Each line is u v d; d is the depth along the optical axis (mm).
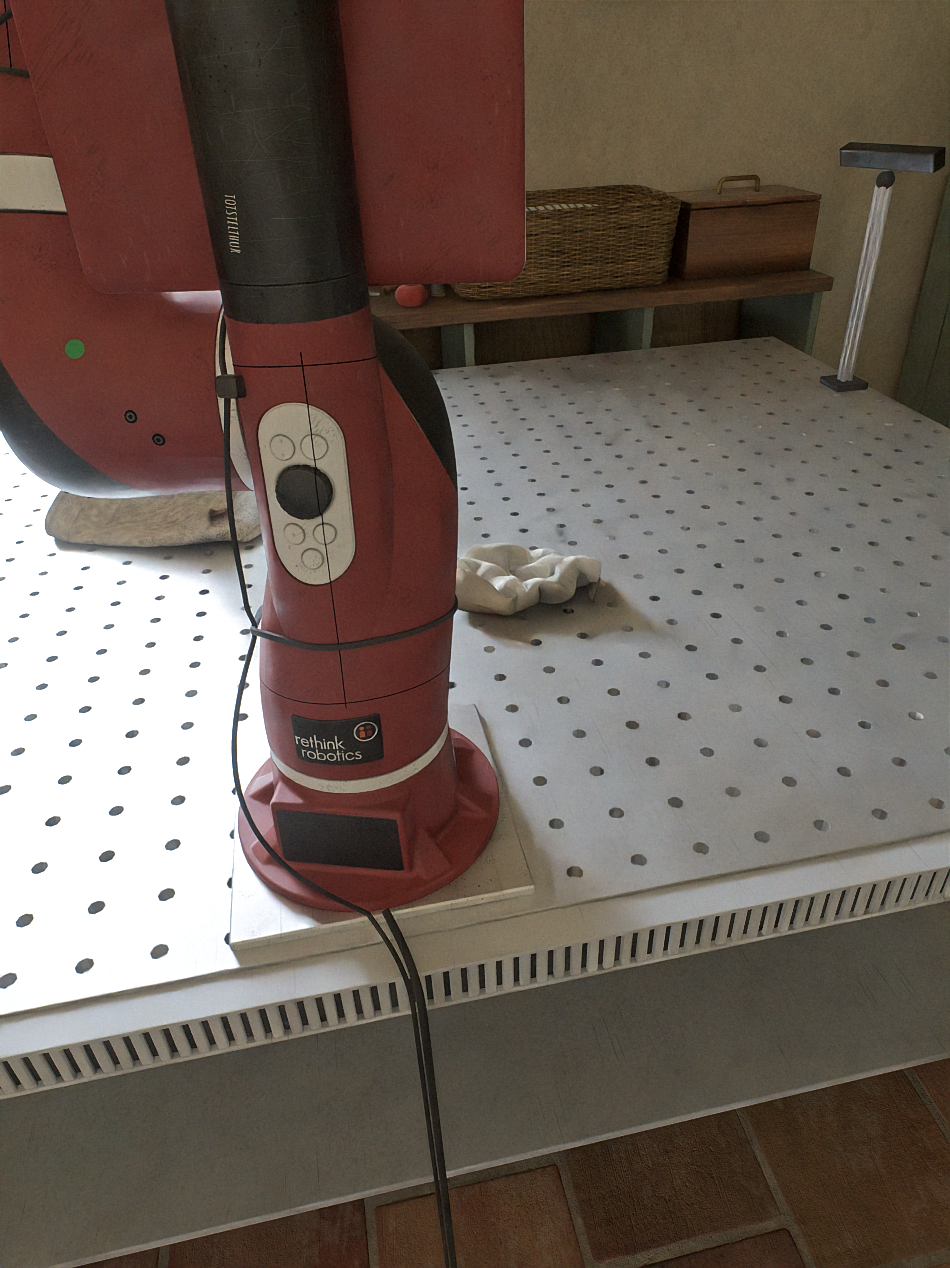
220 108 391
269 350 449
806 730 760
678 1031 1026
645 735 763
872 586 957
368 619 533
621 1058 1001
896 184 2139
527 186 1975
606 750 748
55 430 540
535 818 684
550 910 613
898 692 799
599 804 694
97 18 417
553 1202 1085
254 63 379
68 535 1115
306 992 566
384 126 436
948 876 647
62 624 957
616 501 1165
